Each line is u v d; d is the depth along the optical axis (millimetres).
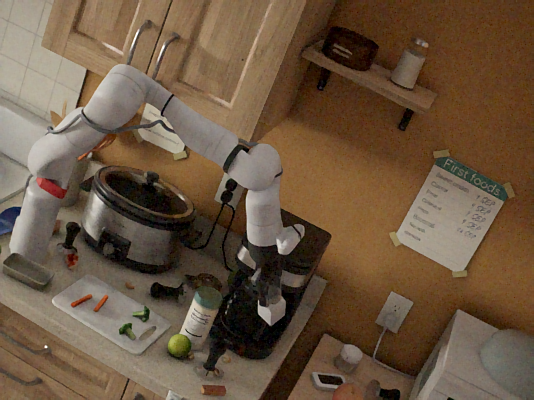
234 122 1943
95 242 2216
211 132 1627
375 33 2105
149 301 2132
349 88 2172
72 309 1966
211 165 2370
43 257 2089
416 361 2357
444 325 2294
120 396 1965
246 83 1904
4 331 2031
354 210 2274
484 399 1881
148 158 2429
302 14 1818
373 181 2231
